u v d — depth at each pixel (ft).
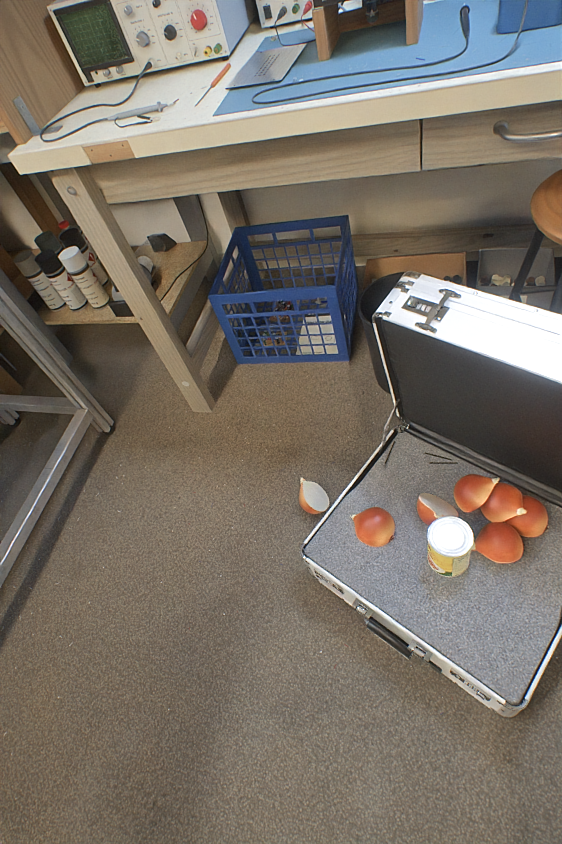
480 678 2.608
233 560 3.829
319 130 2.320
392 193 4.890
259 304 5.651
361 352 4.841
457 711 2.918
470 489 3.005
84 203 3.091
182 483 4.382
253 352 4.946
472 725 2.861
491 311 2.433
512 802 2.622
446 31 2.410
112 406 5.188
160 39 2.881
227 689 3.279
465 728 2.860
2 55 2.683
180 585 3.803
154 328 3.952
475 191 4.686
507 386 2.473
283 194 5.165
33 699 3.530
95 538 4.241
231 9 2.875
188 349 4.624
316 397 4.626
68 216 5.789
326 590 3.527
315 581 3.585
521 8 2.138
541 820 2.556
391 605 2.934
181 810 2.933
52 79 3.020
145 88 2.976
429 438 3.553
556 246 4.611
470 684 2.652
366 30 2.683
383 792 2.770
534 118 2.272
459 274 5.054
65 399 4.733
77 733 3.324
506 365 2.341
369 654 3.212
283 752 2.993
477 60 2.126
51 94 3.019
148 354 5.567
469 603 2.841
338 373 4.744
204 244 5.593
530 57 2.027
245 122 2.365
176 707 3.283
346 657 3.233
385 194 4.915
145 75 3.141
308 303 5.443
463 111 2.119
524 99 2.033
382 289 4.149
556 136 2.183
